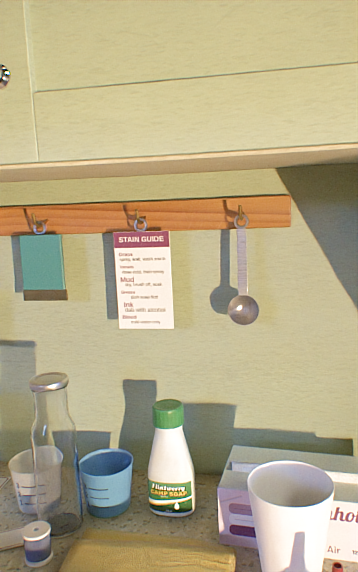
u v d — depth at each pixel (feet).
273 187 2.165
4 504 2.284
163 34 1.301
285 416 2.325
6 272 2.477
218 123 1.286
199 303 2.314
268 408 2.334
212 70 1.292
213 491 2.307
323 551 1.651
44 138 1.382
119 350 2.431
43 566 1.884
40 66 1.377
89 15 1.329
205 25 1.278
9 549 1.985
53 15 1.347
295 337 2.255
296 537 1.576
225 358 2.334
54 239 2.248
